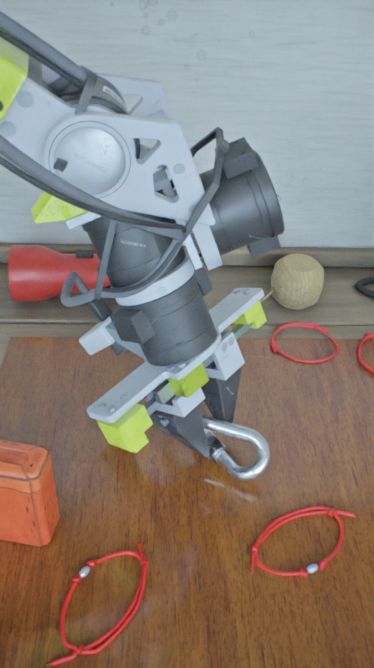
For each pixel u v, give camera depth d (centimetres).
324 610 38.7
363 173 66.0
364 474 47.5
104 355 57.4
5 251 68.3
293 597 39.3
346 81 59.9
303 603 39.0
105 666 35.5
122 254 37.3
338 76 59.5
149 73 58.7
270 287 67.9
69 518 43.3
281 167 65.2
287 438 50.1
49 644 36.4
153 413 43.5
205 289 42.5
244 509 44.5
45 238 69.5
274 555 41.6
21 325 60.7
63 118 30.5
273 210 36.8
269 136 63.0
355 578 40.5
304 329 62.0
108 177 32.1
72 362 56.4
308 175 65.9
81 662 35.7
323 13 56.0
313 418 52.0
